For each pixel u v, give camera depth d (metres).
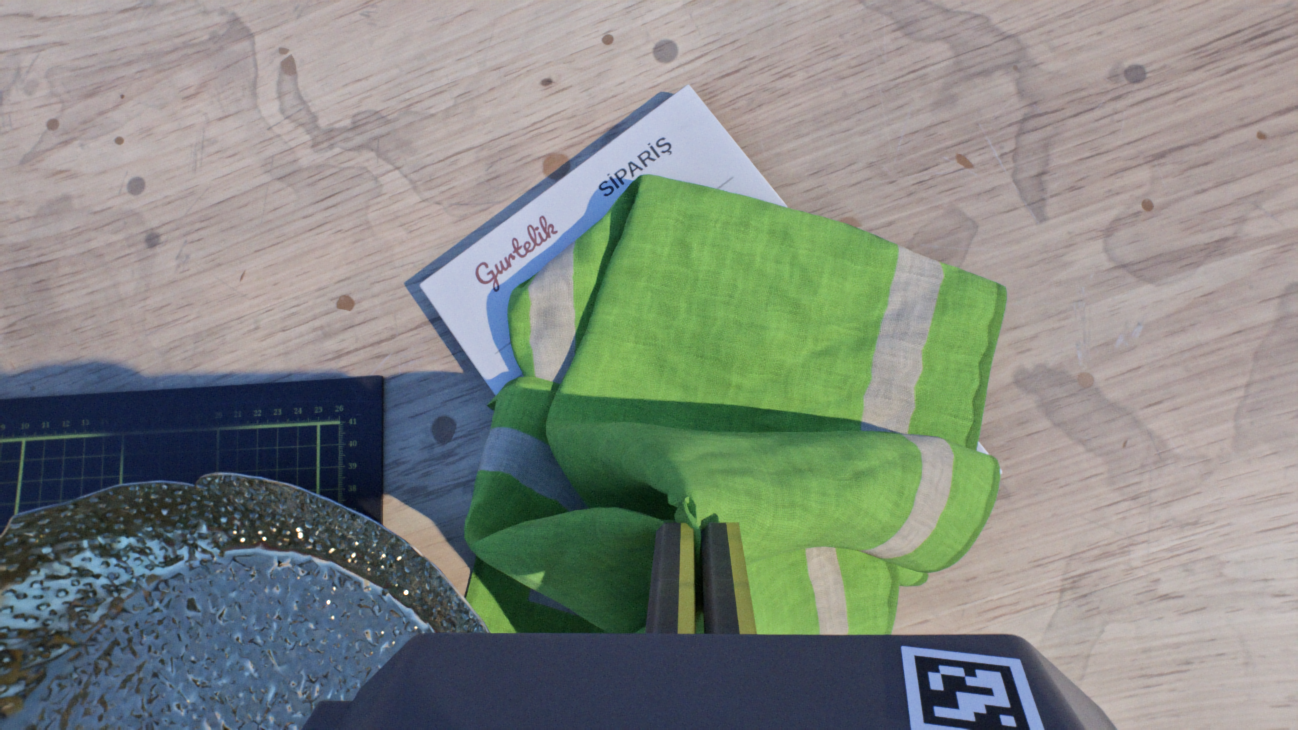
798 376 0.282
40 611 0.309
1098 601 0.279
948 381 0.283
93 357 0.343
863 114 0.315
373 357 0.327
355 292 0.332
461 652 0.104
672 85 0.327
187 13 0.362
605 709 0.092
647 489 0.219
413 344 0.325
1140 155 0.299
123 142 0.356
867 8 0.321
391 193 0.336
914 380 0.283
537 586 0.241
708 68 0.326
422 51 0.343
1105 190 0.299
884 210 0.308
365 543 0.294
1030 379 0.293
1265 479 0.278
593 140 0.328
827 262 0.285
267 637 0.312
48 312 0.349
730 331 0.281
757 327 0.280
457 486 0.314
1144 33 0.305
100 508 0.289
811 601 0.240
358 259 0.333
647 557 0.219
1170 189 0.296
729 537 0.160
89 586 0.311
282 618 0.312
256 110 0.350
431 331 0.325
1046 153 0.303
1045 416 0.290
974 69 0.311
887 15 0.319
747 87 0.322
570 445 0.245
